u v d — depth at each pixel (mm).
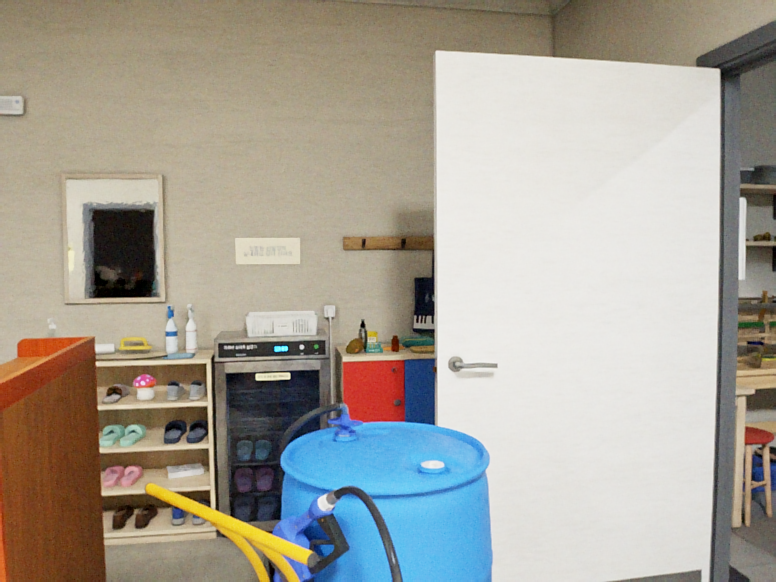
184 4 3196
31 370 1435
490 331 2090
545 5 3501
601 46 3024
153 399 3036
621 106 2134
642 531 2228
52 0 3083
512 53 3513
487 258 2076
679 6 2416
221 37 3236
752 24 2036
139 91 3179
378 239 3416
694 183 2196
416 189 3455
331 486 1296
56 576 1560
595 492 2187
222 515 1139
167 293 3253
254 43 3267
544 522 2159
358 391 3033
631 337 2182
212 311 3297
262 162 3305
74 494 1754
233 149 3275
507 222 2082
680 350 2218
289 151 3326
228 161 3274
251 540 1075
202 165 3252
